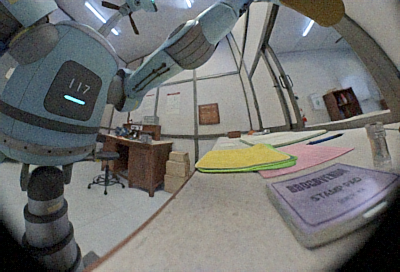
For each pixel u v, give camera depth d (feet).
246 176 0.397
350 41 0.315
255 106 3.843
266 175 0.340
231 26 0.661
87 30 0.600
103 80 0.831
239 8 0.619
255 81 3.611
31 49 0.221
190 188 0.343
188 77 7.494
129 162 3.900
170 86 7.692
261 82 3.044
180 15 6.843
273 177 0.311
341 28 0.365
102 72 0.803
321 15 0.356
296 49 8.899
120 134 5.632
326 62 6.958
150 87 1.027
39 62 0.291
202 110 6.065
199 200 0.254
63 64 0.434
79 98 0.551
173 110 6.738
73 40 0.501
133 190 3.153
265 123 2.956
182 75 7.761
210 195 0.282
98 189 2.393
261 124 3.297
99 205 1.606
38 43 0.254
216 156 0.835
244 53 4.467
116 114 8.596
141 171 3.579
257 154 0.665
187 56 0.659
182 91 7.149
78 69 0.544
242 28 3.793
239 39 4.708
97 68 0.732
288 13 5.411
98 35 0.704
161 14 6.628
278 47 9.193
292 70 8.562
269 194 0.194
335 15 0.276
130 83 1.066
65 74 0.448
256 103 3.746
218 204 0.223
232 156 0.768
